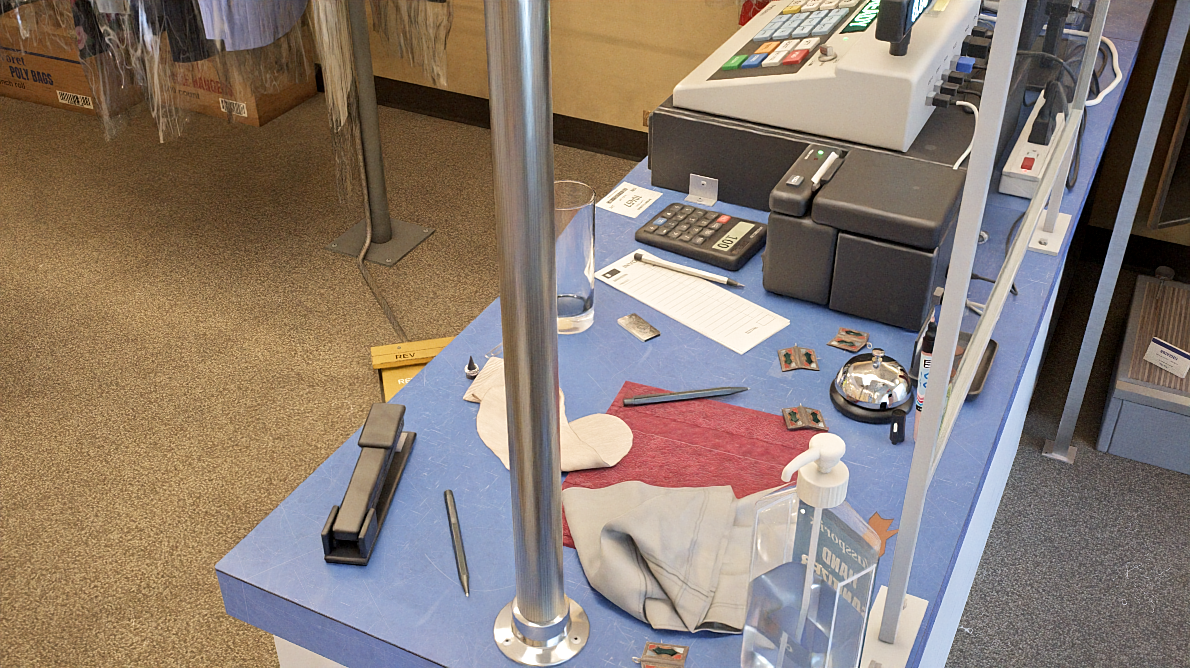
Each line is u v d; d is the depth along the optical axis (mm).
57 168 3729
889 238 1290
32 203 3541
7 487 2509
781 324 1350
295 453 2594
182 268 3232
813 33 1610
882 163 1373
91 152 3821
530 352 806
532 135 718
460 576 1026
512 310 790
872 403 1195
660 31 3487
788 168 1521
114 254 3295
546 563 918
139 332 2981
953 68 1587
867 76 1432
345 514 1050
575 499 1087
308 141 3879
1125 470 2534
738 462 1152
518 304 785
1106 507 2440
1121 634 2166
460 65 3881
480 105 3922
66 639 2170
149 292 3133
